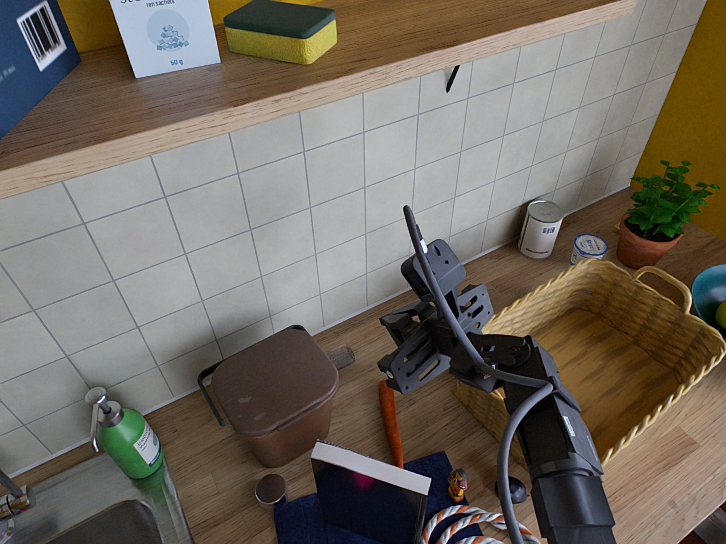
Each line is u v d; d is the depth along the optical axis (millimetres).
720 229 1176
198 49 480
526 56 851
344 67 483
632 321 953
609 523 353
